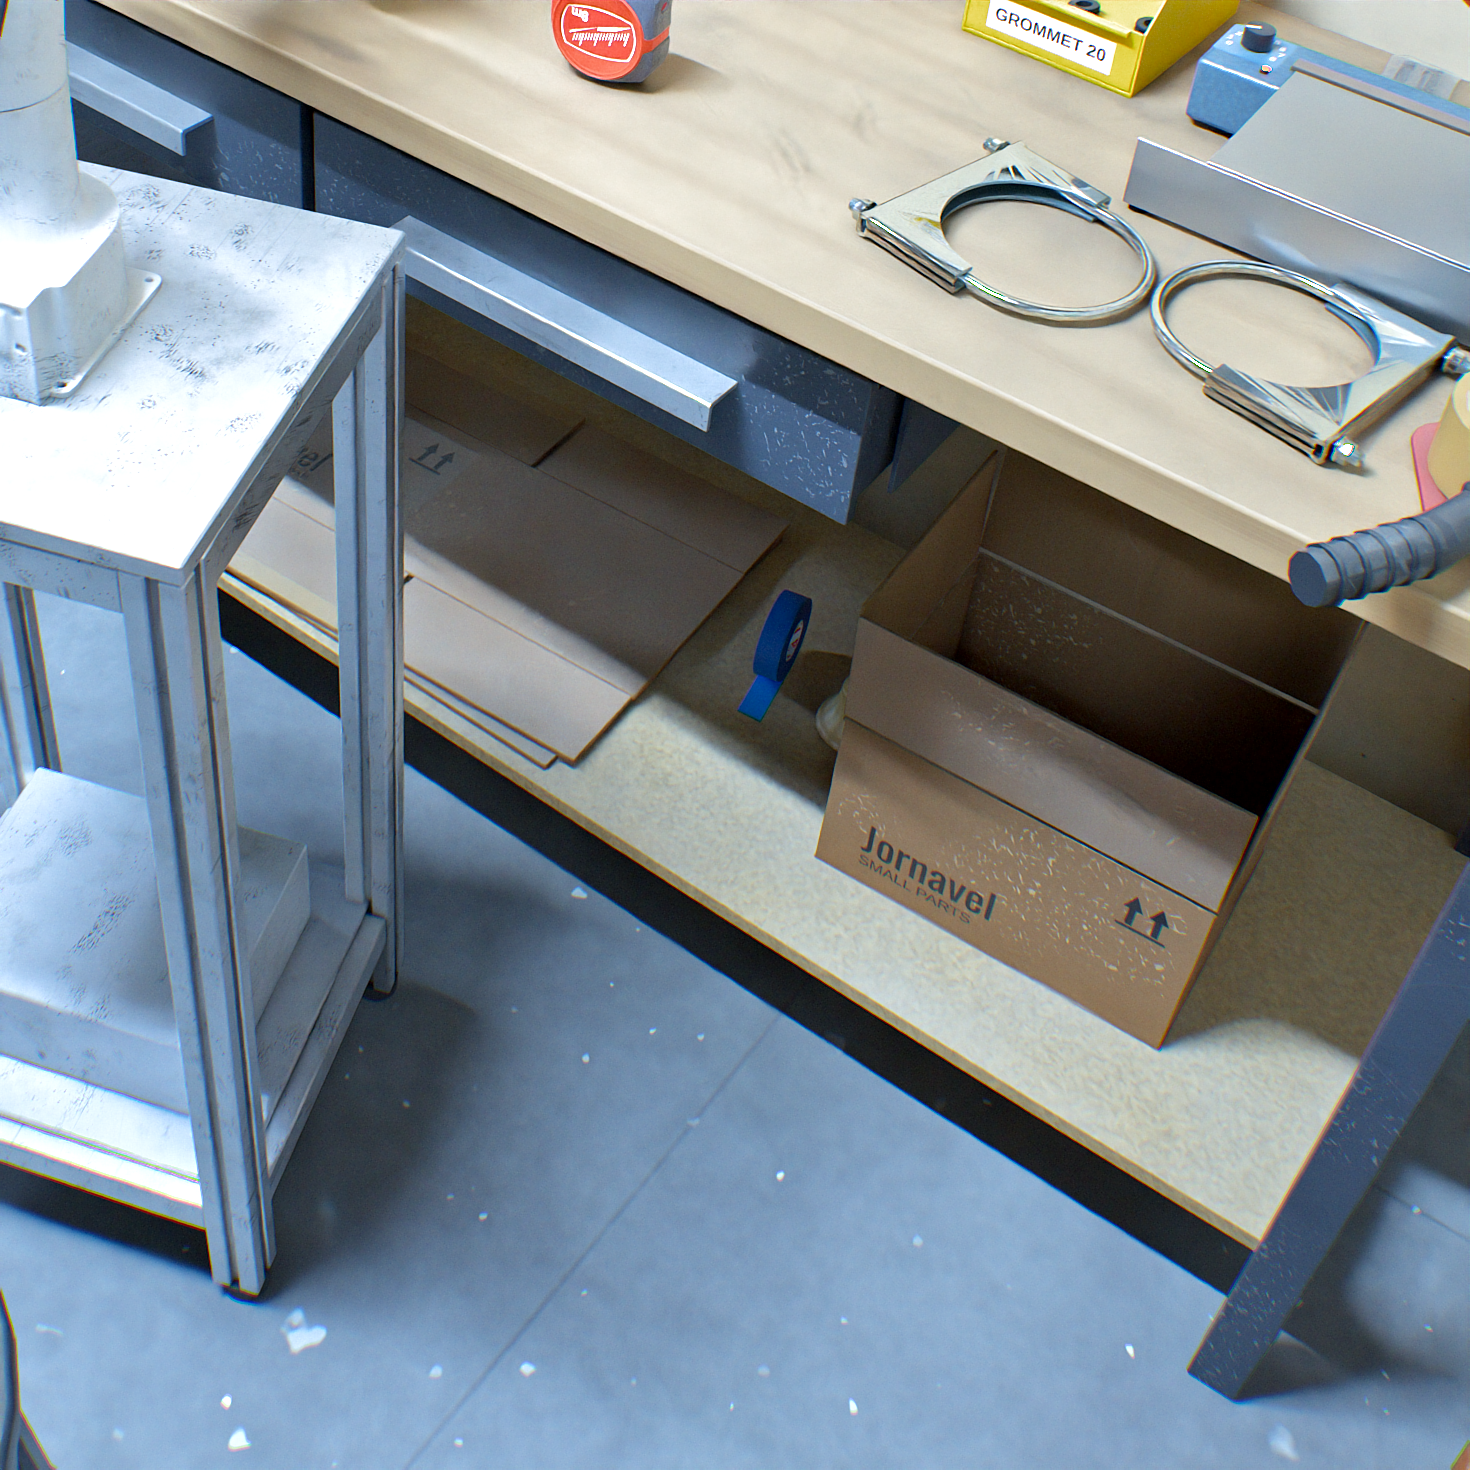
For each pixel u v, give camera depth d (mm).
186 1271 1545
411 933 1837
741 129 1382
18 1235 1556
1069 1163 1686
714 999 1803
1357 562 995
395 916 1726
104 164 2283
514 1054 1739
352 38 1448
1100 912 1554
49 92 1093
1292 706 1674
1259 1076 1576
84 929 1528
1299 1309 1582
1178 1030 1608
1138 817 1473
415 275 1435
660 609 1952
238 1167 1397
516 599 1948
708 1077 1734
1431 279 1216
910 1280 1587
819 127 1393
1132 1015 1589
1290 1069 1583
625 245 1293
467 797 1978
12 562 1076
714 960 1839
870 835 1675
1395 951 1688
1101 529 1720
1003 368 1176
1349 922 1711
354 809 1614
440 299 1485
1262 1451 1480
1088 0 1565
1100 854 1526
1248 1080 1572
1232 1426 1497
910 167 1358
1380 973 1667
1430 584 1044
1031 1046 1588
